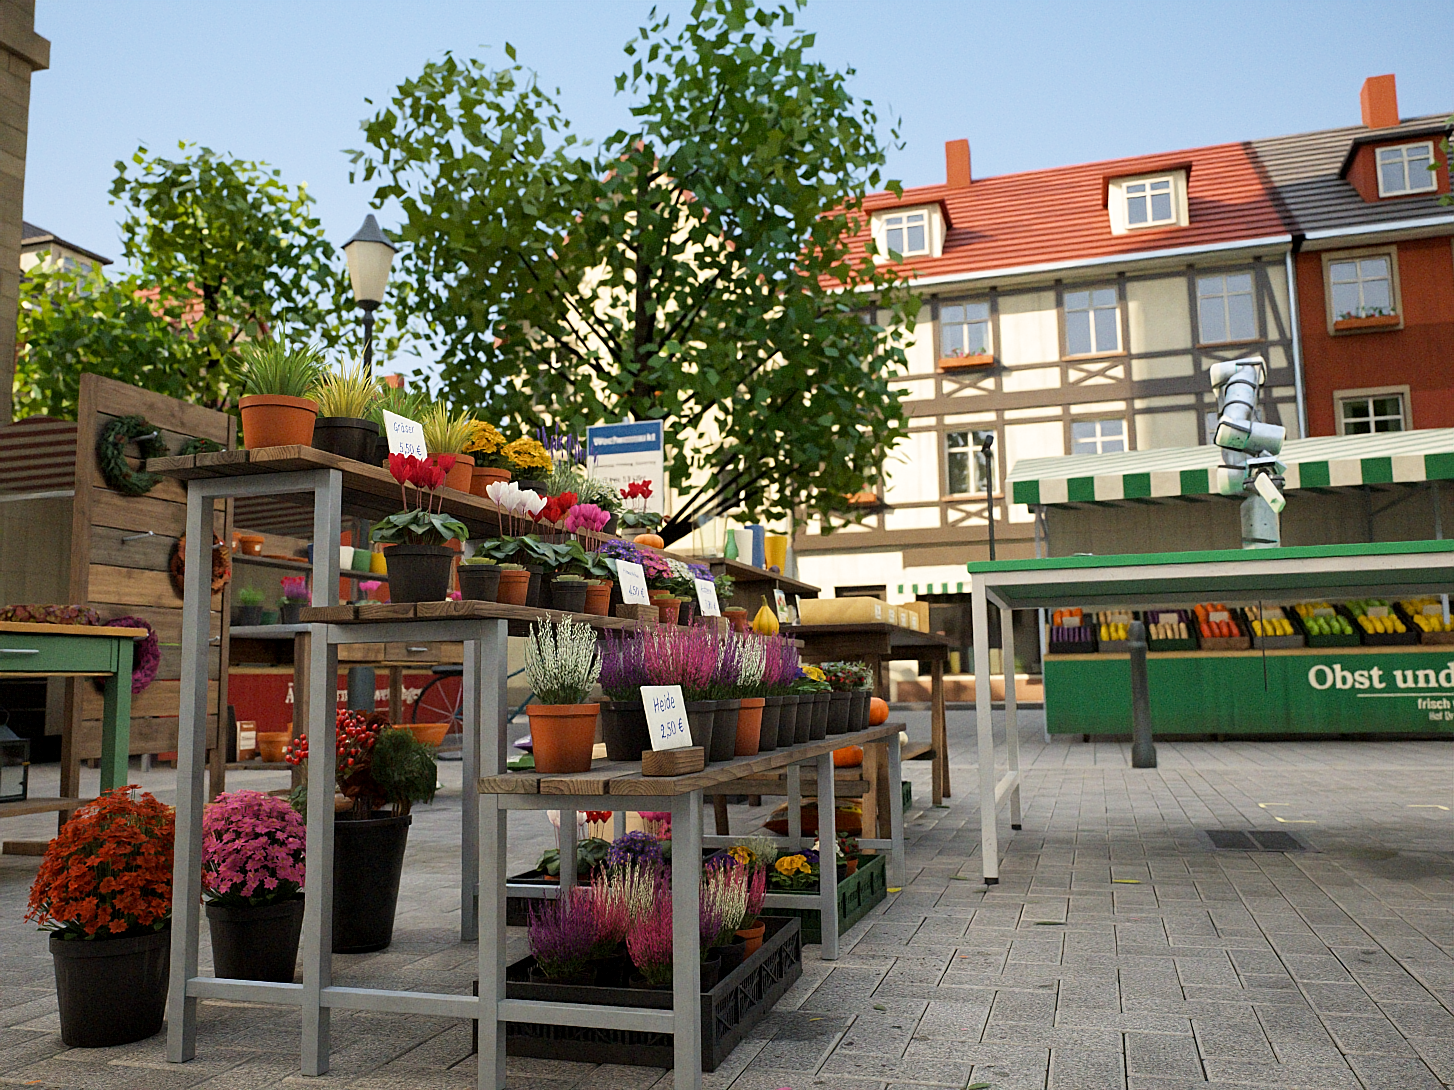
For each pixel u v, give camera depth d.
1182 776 6.708
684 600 2.637
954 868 3.582
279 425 1.935
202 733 1.906
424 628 1.780
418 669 12.077
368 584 6.100
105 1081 1.750
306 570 5.923
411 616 1.698
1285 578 3.816
